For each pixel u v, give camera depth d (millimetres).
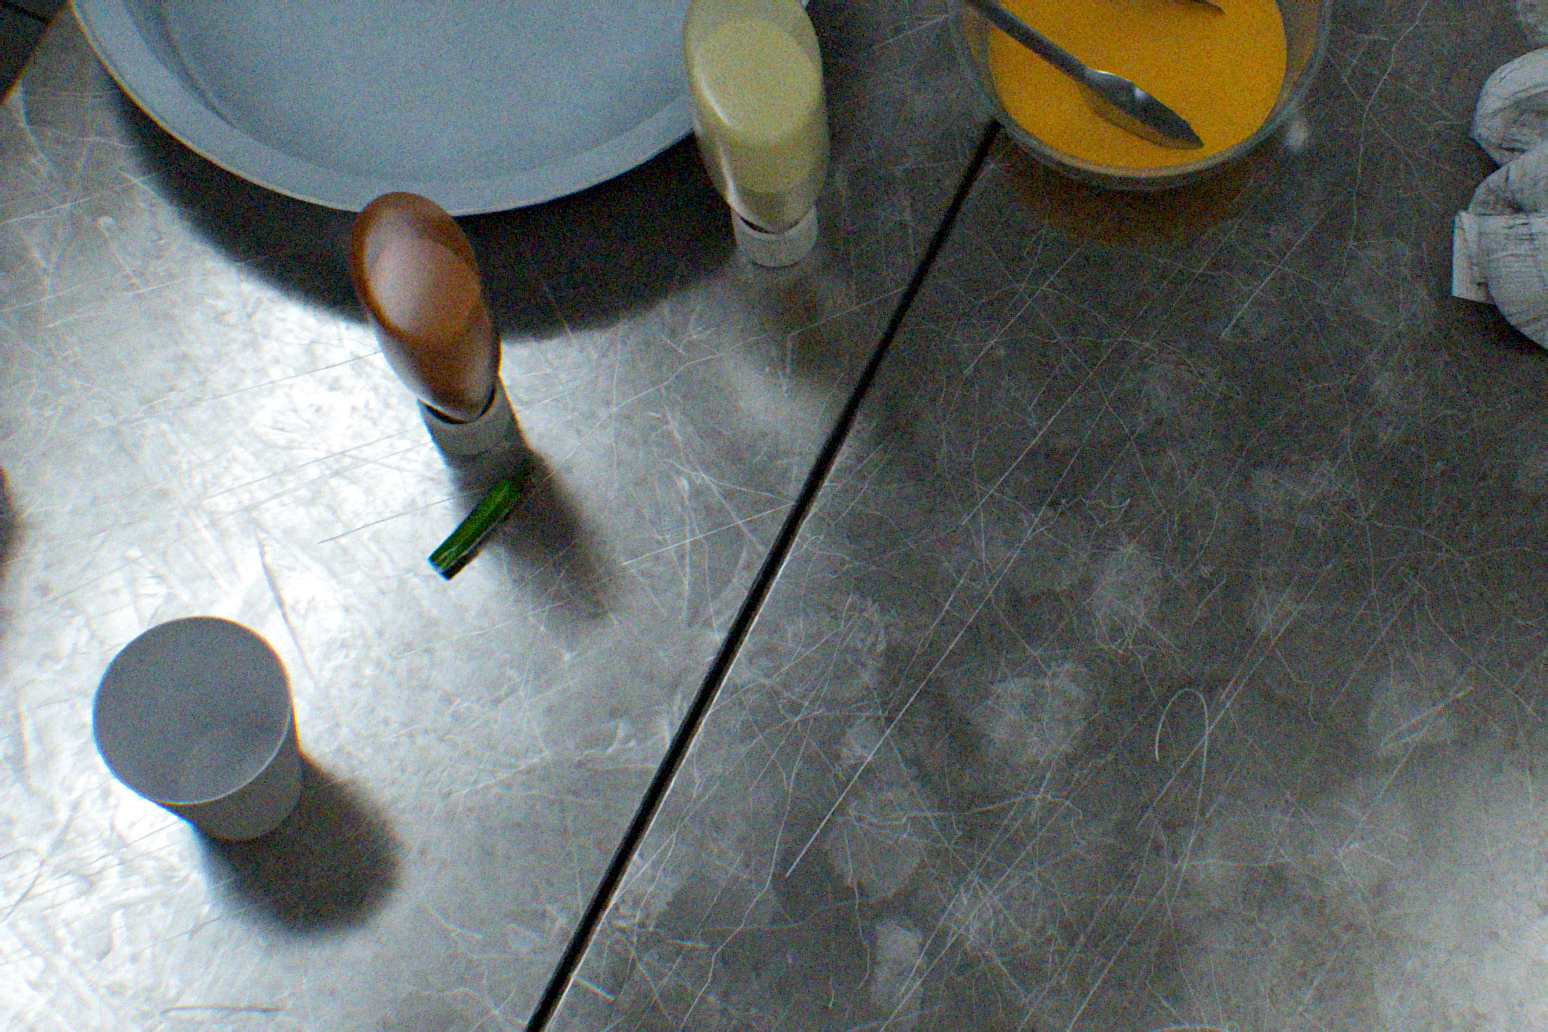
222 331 1828
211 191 1858
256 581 1778
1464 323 1836
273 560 1782
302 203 1856
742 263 1845
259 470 1800
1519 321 1814
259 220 1852
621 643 1767
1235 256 1849
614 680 1760
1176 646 1769
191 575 1779
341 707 1753
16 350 1823
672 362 1824
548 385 1819
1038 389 1820
